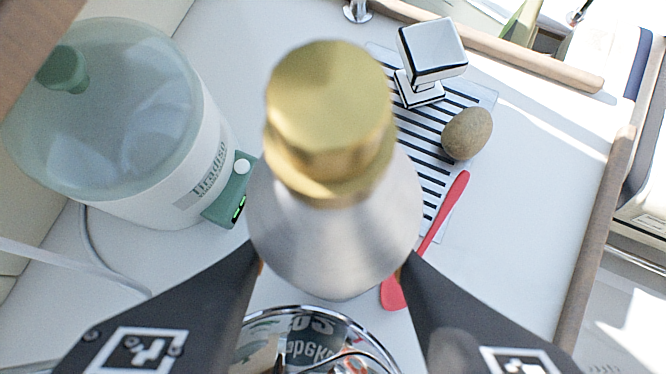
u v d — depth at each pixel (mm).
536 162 416
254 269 169
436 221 390
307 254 116
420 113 428
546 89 437
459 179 404
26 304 383
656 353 1213
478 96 433
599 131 424
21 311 381
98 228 401
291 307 245
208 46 451
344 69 68
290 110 67
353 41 452
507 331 128
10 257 366
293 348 200
